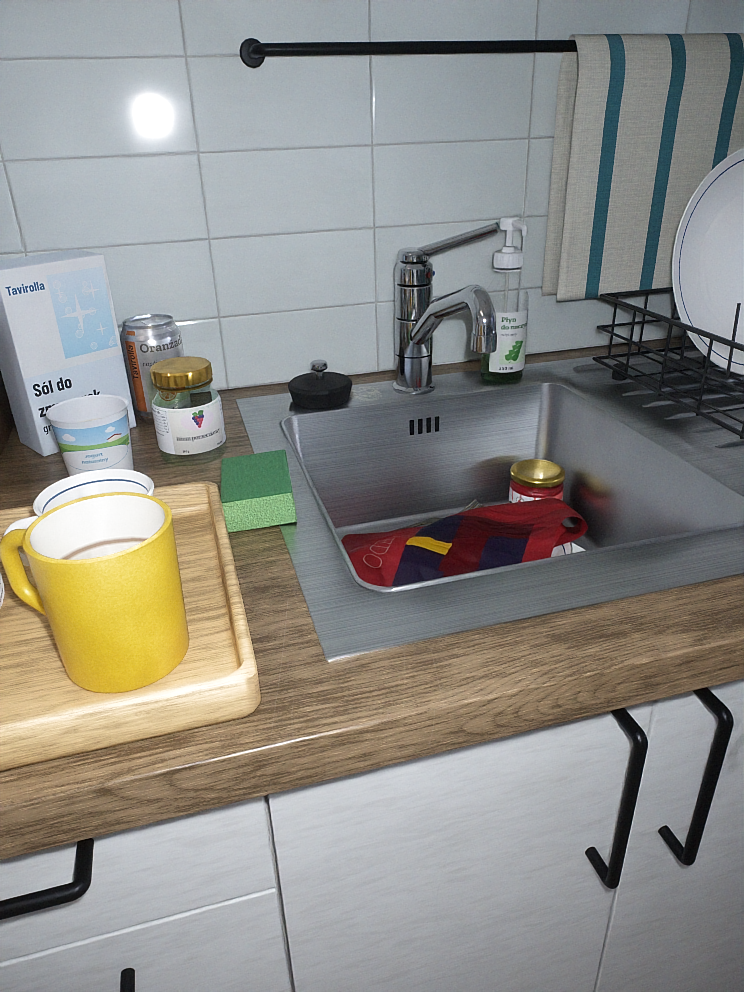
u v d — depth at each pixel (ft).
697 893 2.242
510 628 1.582
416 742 1.403
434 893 1.866
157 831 1.503
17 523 1.632
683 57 2.737
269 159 2.698
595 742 1.766
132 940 1.634
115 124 2.518
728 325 2.804
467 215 2.993
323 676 1.464
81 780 1.250
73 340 2.436
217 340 2.946
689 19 2.883
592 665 1.469
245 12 2.474
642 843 2.028
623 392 2.919
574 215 2.894
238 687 1.318
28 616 1.637
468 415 2.956
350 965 1.910
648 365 3.217
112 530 1.496
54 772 1.267
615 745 1.793
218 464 2.391
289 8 2.503
